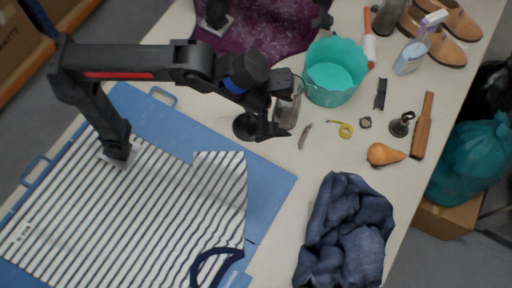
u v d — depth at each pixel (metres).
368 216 1.101
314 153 1.238
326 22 1.133
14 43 1.880
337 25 1.404
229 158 1.185
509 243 2.133
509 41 1.948
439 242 2.092
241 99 0.791
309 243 1.056
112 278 1.044
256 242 1.120
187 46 0.712
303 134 1.224
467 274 2.054
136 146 1.153
